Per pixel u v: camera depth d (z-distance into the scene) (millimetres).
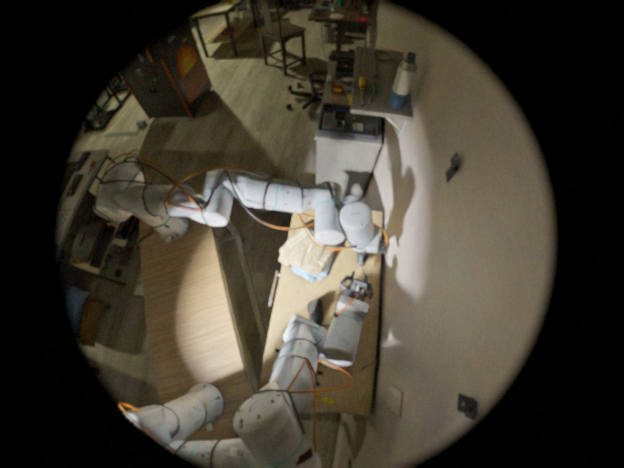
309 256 948
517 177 294
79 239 1577
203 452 353
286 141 2304
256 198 694
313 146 2265
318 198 734
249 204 715
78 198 1227
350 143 1362
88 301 1441
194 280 967
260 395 382
